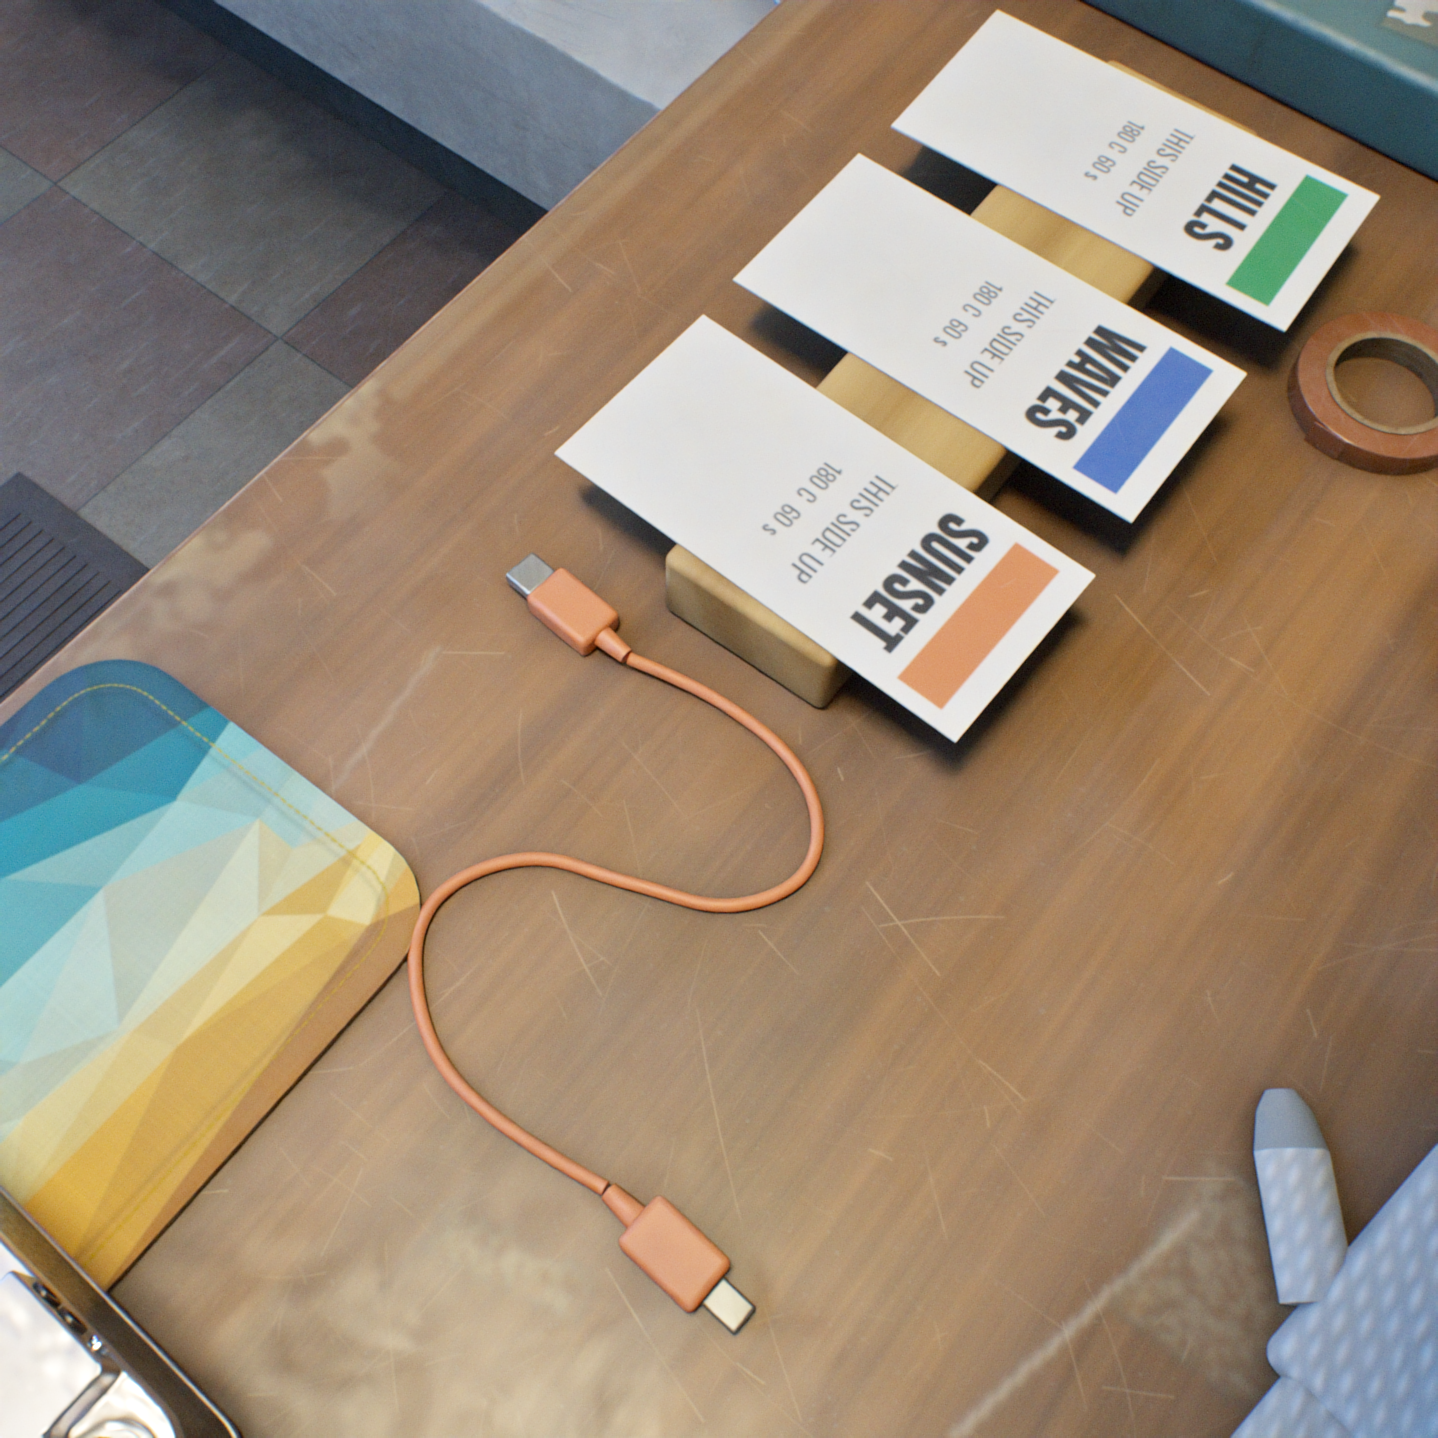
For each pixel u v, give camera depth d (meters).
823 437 0.480
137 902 0.434
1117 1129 0.417
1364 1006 0.435
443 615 0.483
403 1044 0.422
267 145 1.625
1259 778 0.466
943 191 0.569
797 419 0.482
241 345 1.507
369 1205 0.403
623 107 1.282
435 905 0.437
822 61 0.597
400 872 0.441
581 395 0.522
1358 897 0.449
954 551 0.462
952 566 0.460
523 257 0.549
